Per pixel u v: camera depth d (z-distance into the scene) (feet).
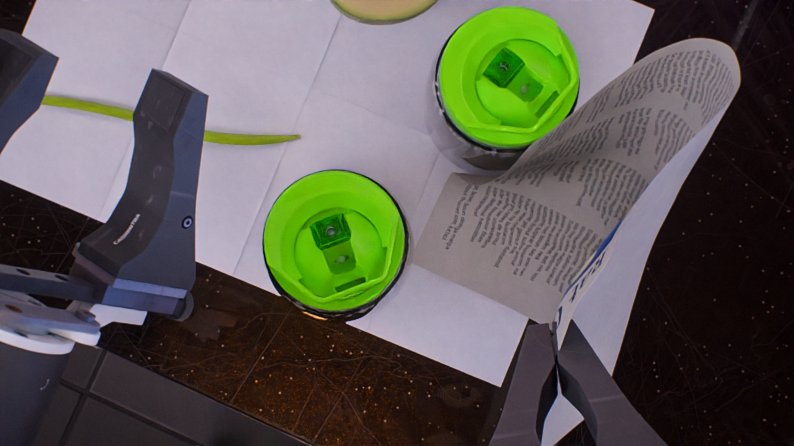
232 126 3.899
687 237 3.895
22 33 3.908
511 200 3.868
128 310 2.976
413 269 3.888
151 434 6.248
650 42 3.911
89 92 3.901
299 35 3.906
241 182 3.894
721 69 3.468
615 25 3.909
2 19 3.909
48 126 3.898
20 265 3.889
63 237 3.892
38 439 6.246
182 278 2.985
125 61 3.903
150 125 2.898
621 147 3.701
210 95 3.901
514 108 3.370
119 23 3.907
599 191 3.790
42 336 2.806
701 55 3.479
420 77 3.904
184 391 6.253
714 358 3.886
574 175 3.787
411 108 3.901
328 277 3.355
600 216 3.814
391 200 3.377
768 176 3.901
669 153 3.647
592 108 3.478
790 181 3.900
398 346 3.885
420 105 3.901
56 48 3.904
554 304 3.883
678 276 3.892
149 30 3.906
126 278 2.912
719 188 3.899
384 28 3.908
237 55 3.905
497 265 3.886
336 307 3.380
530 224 3.876
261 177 3.895
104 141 3.897
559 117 3.394
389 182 3.895
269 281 3.887
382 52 3.906
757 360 3.886
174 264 2.963
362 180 3.386
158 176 2.917
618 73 3.905
